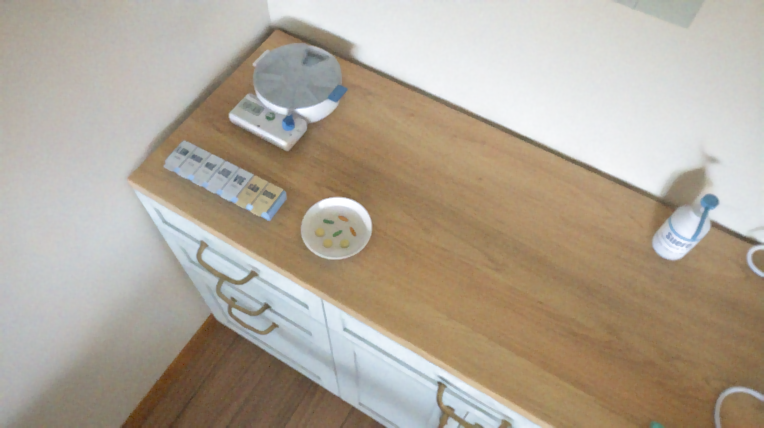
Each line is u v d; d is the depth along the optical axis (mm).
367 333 1090
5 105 876
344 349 1241
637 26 898
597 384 950
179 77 1190
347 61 1313
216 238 1119
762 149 944
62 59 926
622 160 1123
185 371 1807
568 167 1172
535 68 1066
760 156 955
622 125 1059
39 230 1049
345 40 1291
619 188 1148
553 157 1184
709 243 1088
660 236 1051
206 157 1134
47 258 1098
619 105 1029
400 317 1004
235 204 1115
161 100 1174
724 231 1122
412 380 1141
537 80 1085
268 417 1741
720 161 1005
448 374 992
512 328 997
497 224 1102
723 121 943
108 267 1271
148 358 1611
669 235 1024
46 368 1244
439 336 987
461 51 1132
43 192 1016
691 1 602
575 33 966
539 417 922
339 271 1046
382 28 1200
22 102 899
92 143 1064
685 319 1010
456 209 1117
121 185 1186
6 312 1070
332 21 1266
